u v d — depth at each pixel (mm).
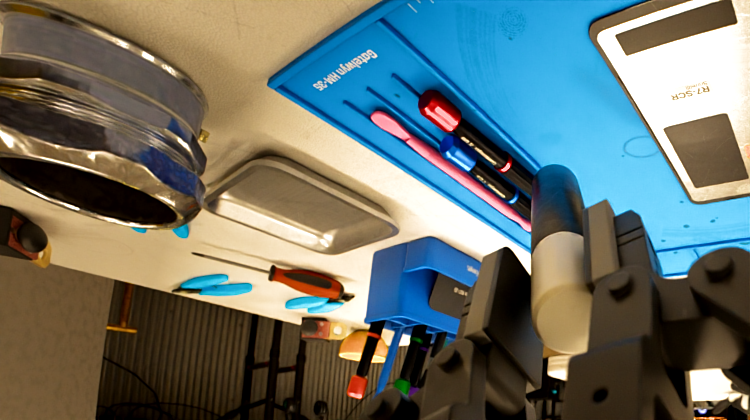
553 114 228
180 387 1880
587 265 92
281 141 239
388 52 181
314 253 403
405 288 383
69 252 361
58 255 367
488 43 180
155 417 1786
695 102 215
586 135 246
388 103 212
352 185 293
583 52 187
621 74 198
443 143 241
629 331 73
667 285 85
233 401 2093
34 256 310
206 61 174
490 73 198
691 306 79
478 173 264
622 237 102
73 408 652
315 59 177
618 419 56
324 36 170
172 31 158
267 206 309
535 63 193
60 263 385
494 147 245
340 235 360
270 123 222
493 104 219
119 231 328
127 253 372
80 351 659
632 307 77
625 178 288
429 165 271
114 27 155
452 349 89
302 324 607
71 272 618
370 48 177
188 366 1906
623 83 204
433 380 88
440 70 194
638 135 245
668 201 315
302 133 234
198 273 435
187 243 362
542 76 201
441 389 85
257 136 232
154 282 452
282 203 307
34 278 550
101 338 715
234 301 536
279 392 2308
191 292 475
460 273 405
